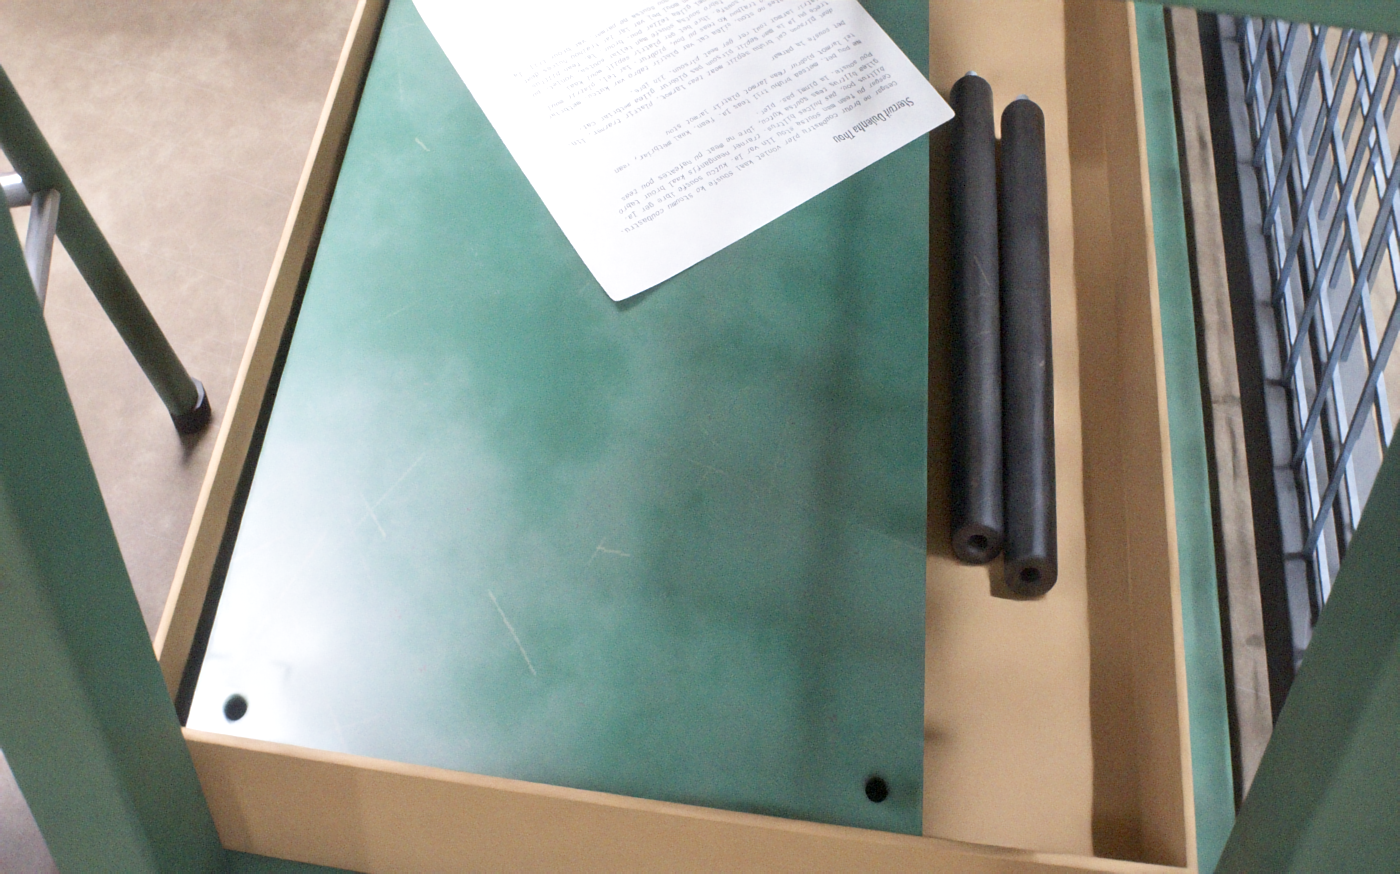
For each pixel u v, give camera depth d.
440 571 0.686
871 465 0.718
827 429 0.729
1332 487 0.823
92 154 1.193
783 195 0.806
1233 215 1.016
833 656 0.666
